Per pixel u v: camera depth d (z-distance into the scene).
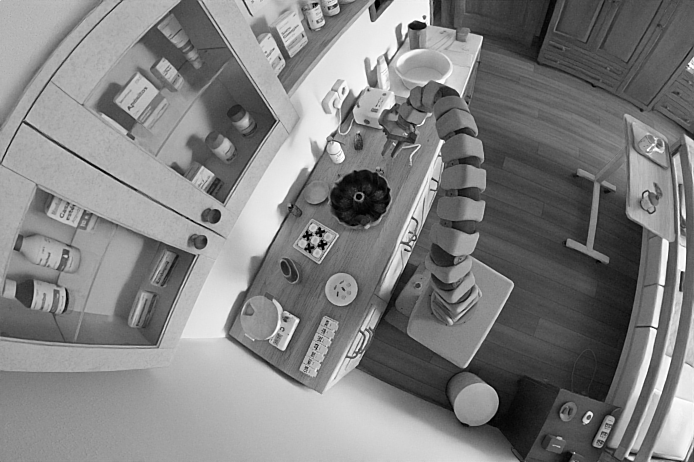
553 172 1.881
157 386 0.509
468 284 0.679
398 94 1.423
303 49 0.696
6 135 0.144
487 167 2.007
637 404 0.775
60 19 0.210
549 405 0.965
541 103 2.099
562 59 1.991
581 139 1.911
